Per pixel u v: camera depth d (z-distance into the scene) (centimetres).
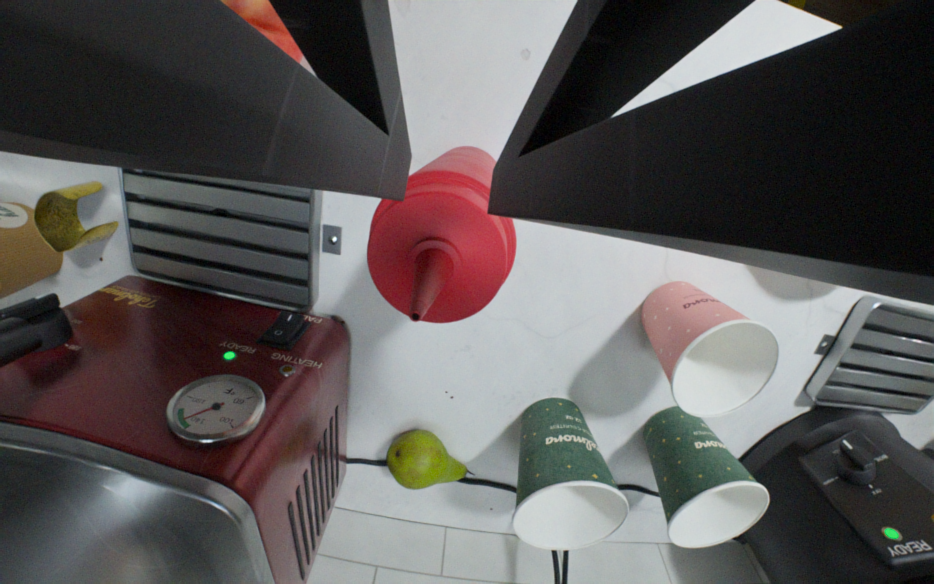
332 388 29.0
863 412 33.6
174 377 20.9
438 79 24.6
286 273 28.6
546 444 29.4
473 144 26.4
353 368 34.5
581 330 32.4
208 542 16.4
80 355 19.9
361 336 33.0
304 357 26.0
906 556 22.6
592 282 30.5
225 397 20.3
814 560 27.2
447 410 36.3
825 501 28.9
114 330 22.9
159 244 27.7
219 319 27.4
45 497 13.5
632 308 31.5
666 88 24.4
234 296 29.4
